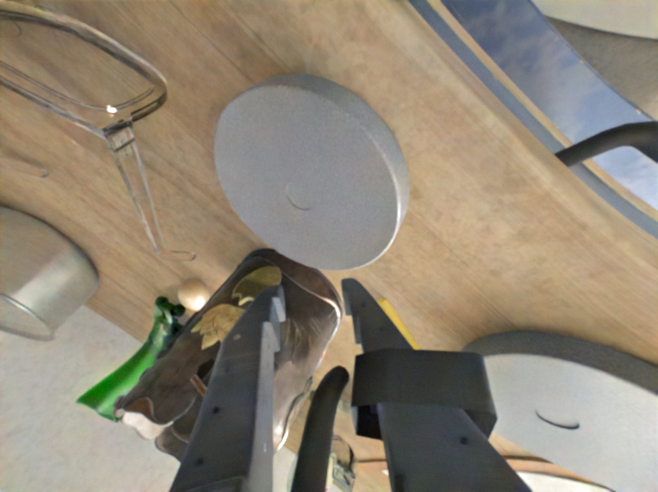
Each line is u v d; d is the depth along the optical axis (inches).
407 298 8.14
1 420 17.49
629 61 31.40
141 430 8.04
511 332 7.26
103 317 20.38
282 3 5.12
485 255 6.44
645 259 5.42
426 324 8.46
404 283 7.85
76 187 11.37
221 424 2.93
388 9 4.64
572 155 8.06
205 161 8.01
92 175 10.49
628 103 26.37
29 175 11.98
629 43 30.87
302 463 2.01
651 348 6.37
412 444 2.59
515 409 7.99
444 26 9.73
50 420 17.93
